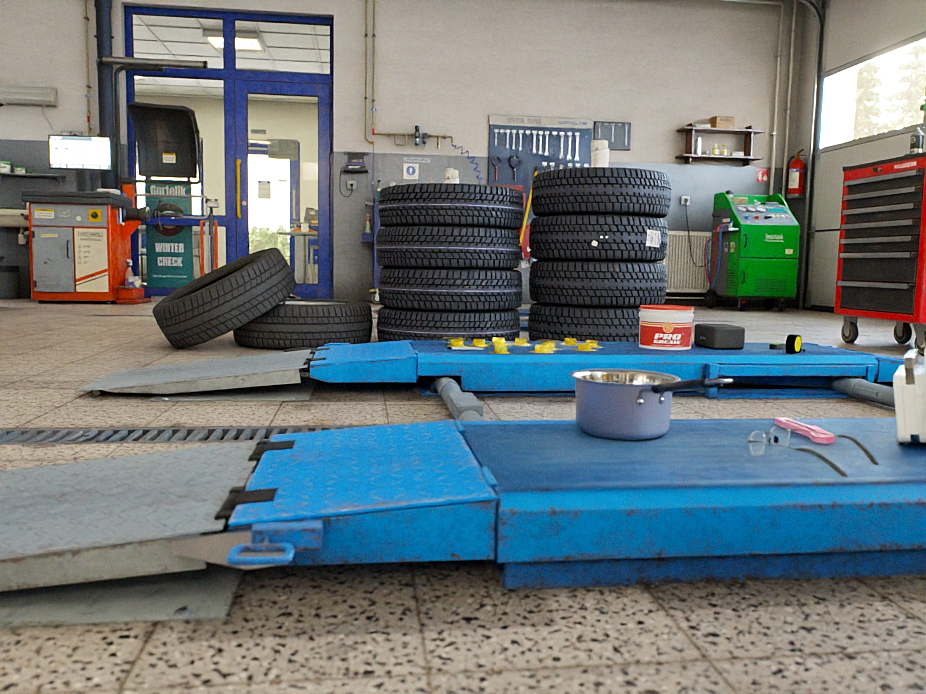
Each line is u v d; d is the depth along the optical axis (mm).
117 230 6873
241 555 910
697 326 2789
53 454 1630
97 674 776
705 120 8158
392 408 2211
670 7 7984
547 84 7906
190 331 3414
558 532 970
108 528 952
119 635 857
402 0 7636
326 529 934
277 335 3544
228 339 4012
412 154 7806
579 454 1164
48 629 868
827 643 869
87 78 7292
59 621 881
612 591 997
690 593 995
